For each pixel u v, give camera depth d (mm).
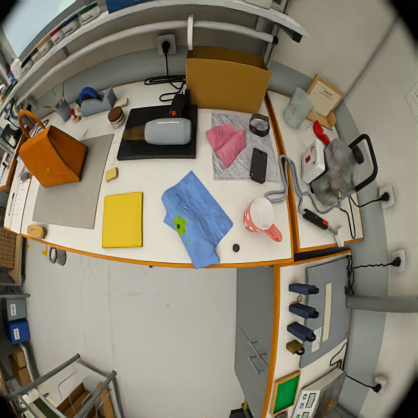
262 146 513
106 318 1053
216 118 534
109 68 483
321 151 396
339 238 421
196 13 335
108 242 387
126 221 407
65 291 1046
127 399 815
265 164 477
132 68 522
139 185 448
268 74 399
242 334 880
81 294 1073
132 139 424
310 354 392
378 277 326
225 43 451
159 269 1223
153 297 1158
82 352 892
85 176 440
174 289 1191
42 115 523
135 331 1059
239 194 461
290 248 428
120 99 549
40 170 313
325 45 314
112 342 995
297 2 210
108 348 969
